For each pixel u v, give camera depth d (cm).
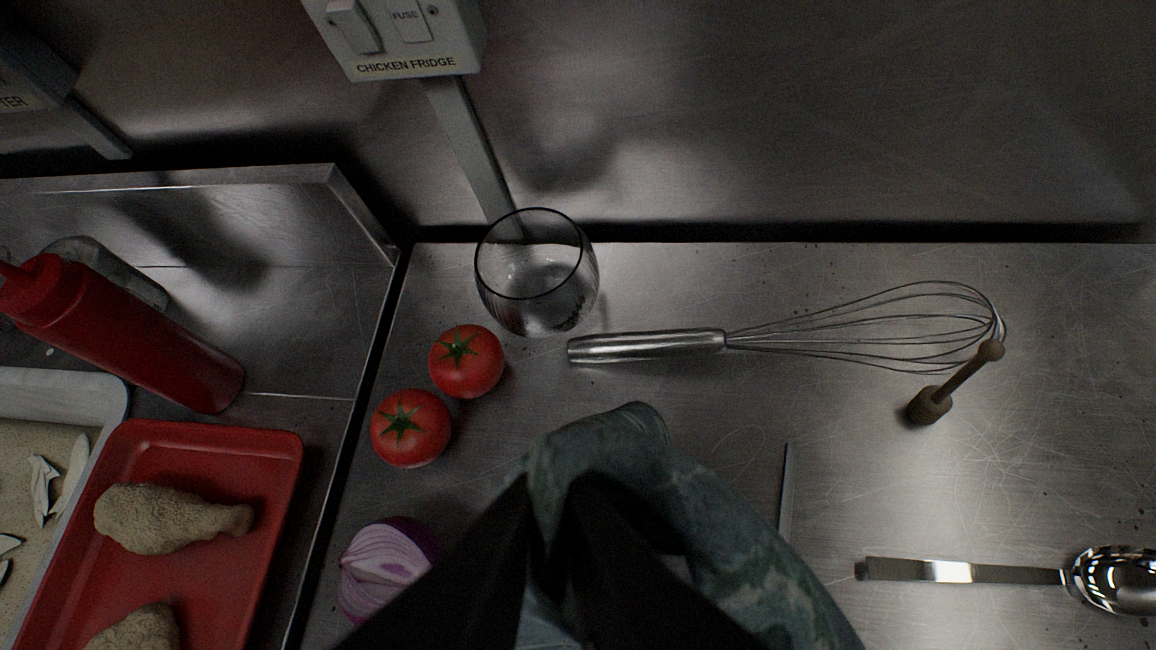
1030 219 43.5
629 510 17.3
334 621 40.0
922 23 31.0
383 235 51.6
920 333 42.2
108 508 42.1
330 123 43.6
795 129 38.8
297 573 42.0
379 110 41.8
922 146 38.6
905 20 31.0
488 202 48.5
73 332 37.1
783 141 39.8
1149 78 31.9
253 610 38.9
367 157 46.6
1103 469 36.0
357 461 45.4
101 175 49.1
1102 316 40.4
